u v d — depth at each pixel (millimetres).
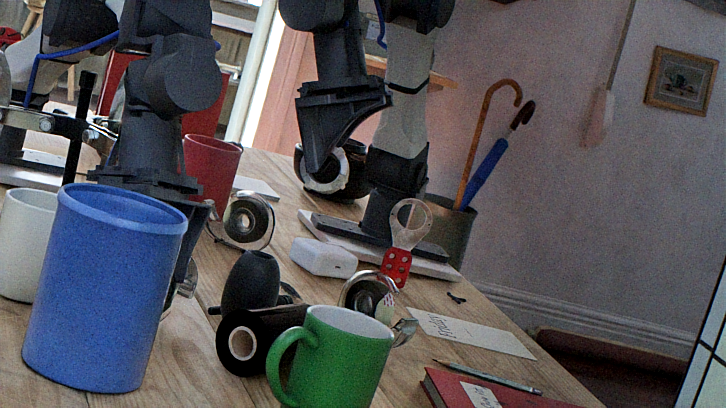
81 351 1137
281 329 1268
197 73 1233
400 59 1763
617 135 4624
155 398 1176
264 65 4555
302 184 2311
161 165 1298
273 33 4515
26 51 1701
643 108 4597
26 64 1693
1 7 7538
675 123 4623
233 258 1704
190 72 1231
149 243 1112
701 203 4733
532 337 4800
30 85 1705
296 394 1187
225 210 1745
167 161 1301
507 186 4662
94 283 1119
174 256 1140
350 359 1156
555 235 4735
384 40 4379
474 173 4535
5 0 7526
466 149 4607
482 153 4616
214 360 1310
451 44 4480
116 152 1345
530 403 1360
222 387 1243
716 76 4572
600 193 4693
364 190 2209
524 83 4541
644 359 4808
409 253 1753
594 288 4815
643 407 4364
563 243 4748
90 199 1195
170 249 1129
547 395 1469
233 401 1214
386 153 1872
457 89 4534
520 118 4460
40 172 1831
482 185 4527
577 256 4768
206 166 1856
